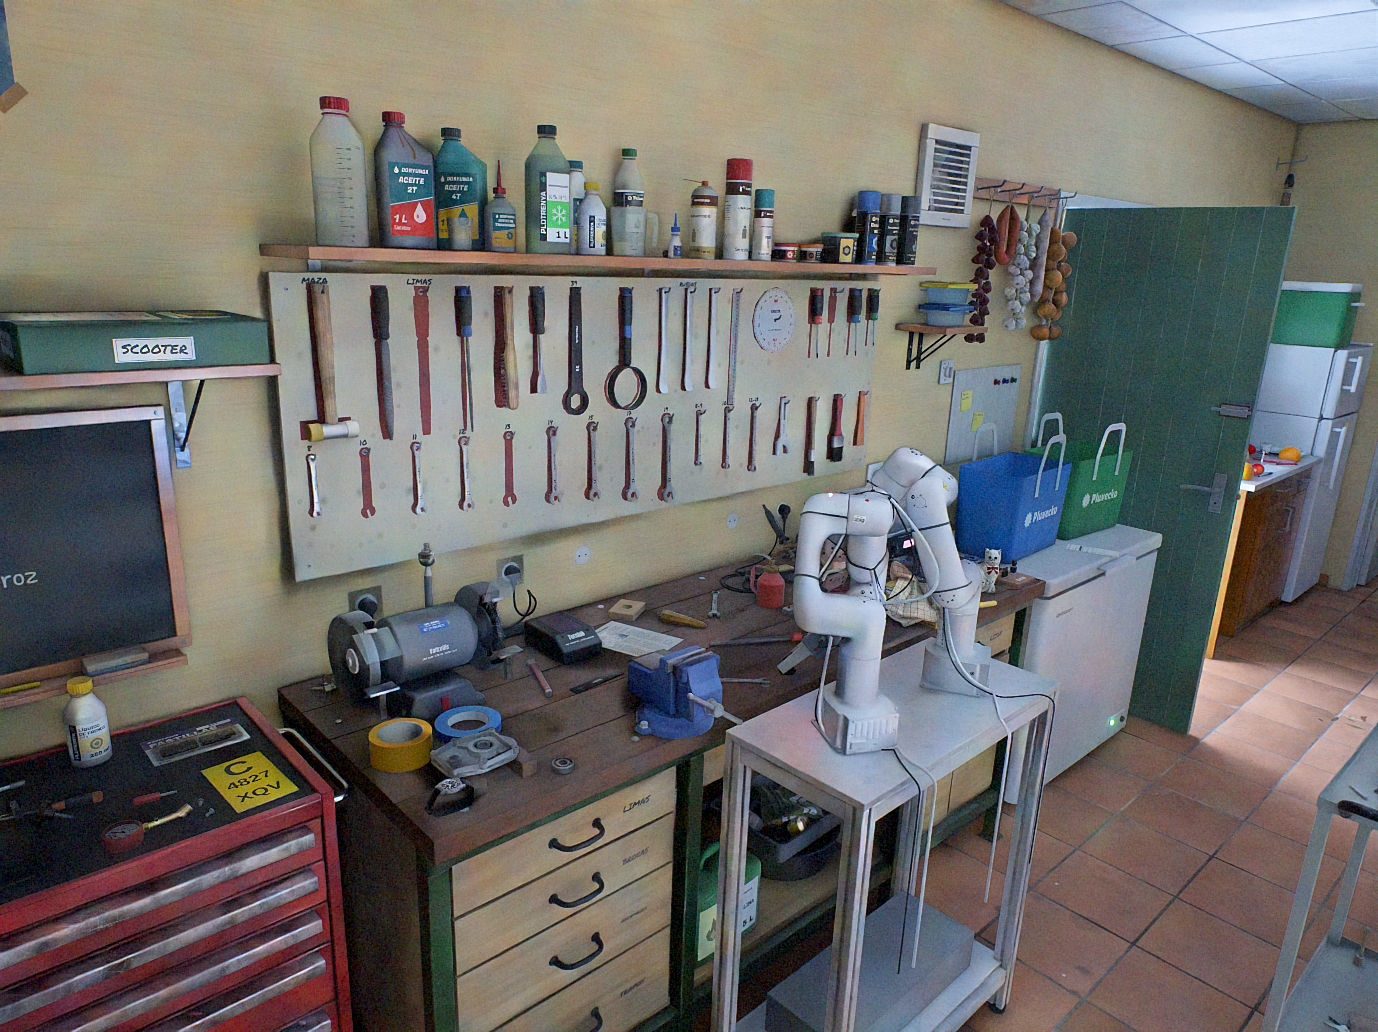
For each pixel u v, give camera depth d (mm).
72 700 1563
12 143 1446
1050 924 2626
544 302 2090
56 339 1321
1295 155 5358
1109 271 3626
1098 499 3400
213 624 1821
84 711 1562
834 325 2842
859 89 2738
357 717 1813
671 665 1764
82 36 1475
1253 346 3318
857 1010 1977
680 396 2474
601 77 2135
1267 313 3270
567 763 1654
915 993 2062
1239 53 3685
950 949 2163
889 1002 2002
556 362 2180
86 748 1573
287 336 1753
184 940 1387
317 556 1891
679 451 2517
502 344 2071
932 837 2706
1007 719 1914
